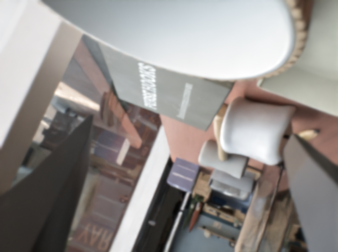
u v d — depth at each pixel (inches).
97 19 6.66
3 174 13.36
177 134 37.03
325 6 10.72
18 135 13.38
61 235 4.60
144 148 66.35
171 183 51.32
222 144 19.32
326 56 13.18
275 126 18.01
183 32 6.77
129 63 12.17
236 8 6.41
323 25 11.59
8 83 13.03
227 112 19.01
